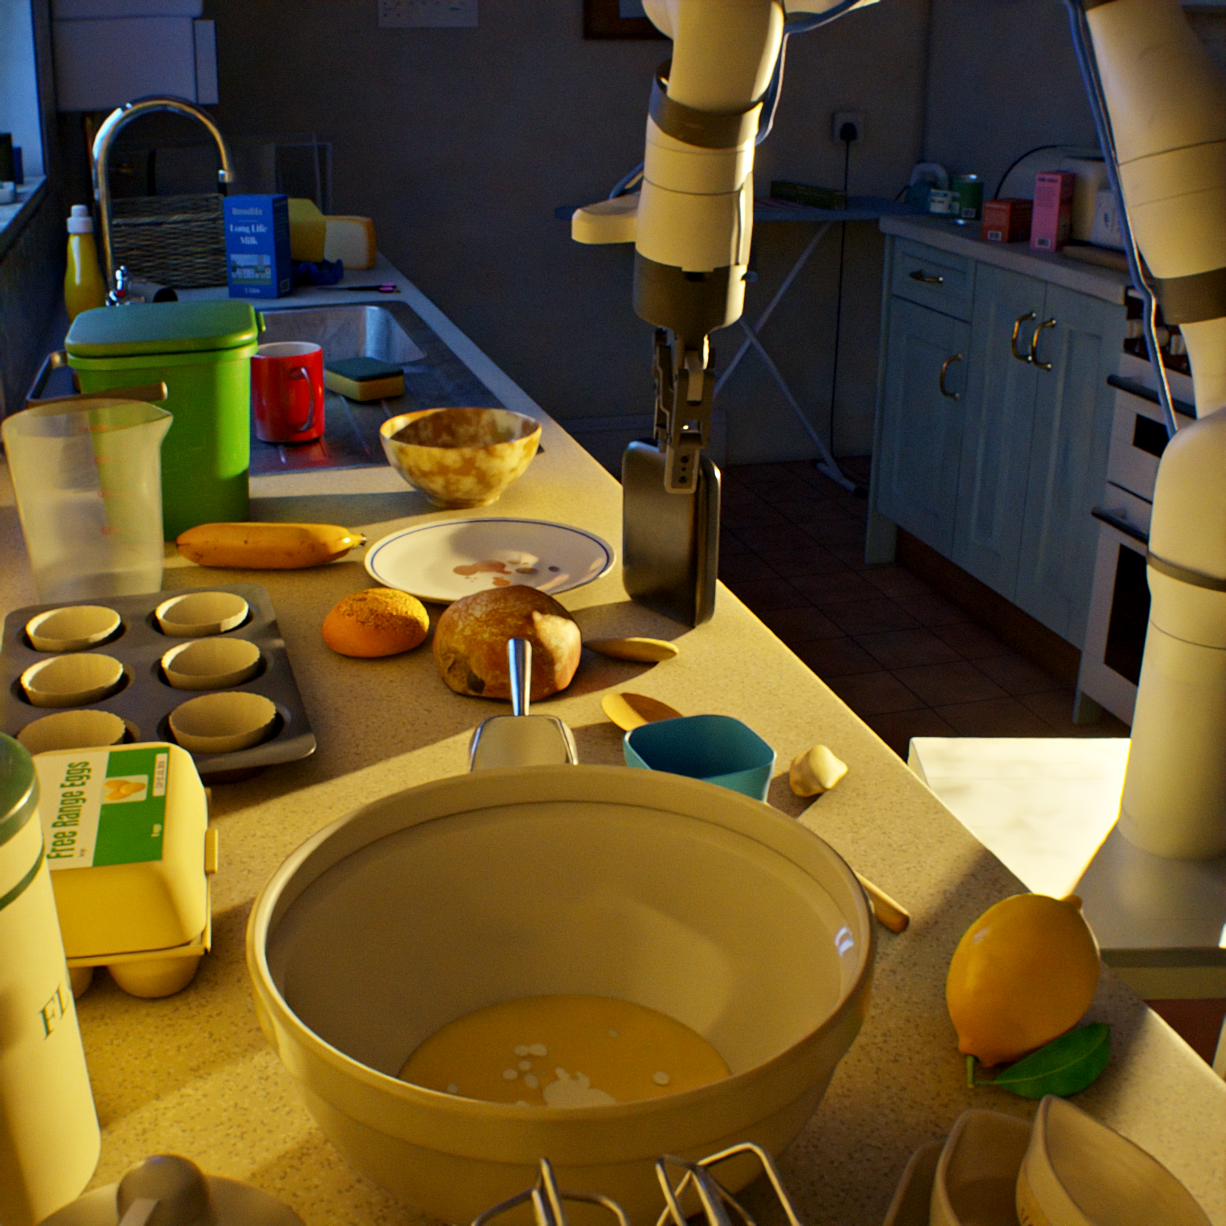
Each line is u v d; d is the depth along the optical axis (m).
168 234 2.451
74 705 0.908
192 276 2.500
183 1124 0.591
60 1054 0.530
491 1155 0.442
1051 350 2.963
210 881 0.766
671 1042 0.610
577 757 0.902
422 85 4.045
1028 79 3.913
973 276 3.227
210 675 0.987
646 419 4.589
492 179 4.197
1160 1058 0.631
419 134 4.093
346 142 4.044
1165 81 0.935
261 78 3.916
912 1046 0.644
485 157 4.169
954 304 3.323
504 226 4.257
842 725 0.945
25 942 0.503
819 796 0.858
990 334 3.193
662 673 1.019
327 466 1.471
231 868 0.778
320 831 0.589
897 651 3.347
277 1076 0.621
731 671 1.023
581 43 4.126
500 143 4.166
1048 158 3.474
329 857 0.593
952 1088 0.616
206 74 2.823
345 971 0.595
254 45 3.879
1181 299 0.979
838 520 4.225
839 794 0.860
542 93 4.147
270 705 0.894
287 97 3.954
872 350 4.734
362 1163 0.484
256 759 0.837
